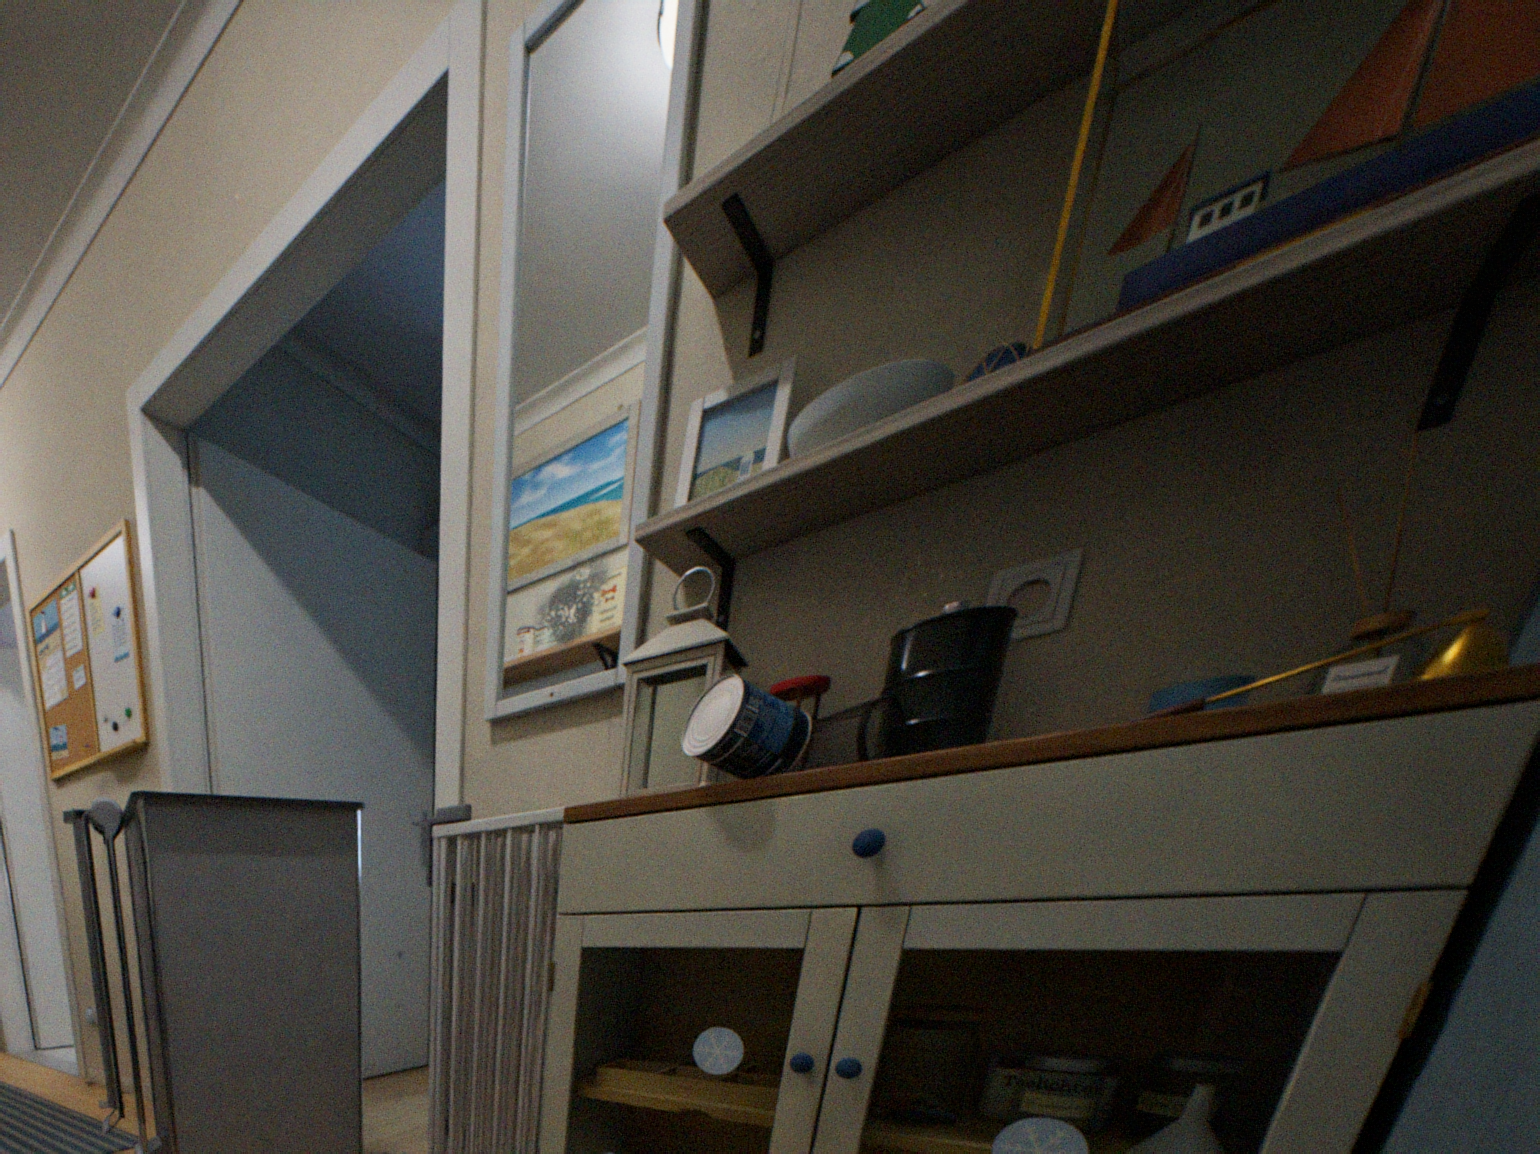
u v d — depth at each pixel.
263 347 1.690
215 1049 1.419
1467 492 0.634
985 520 0.846
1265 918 0.589
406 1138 2.195
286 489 2.221
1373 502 0.667
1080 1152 0.706
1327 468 0.680
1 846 3.636
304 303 1.572
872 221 0.858
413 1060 3.250
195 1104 1.436
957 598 0.878
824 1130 0.859
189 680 2.134
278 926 1.395
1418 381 0.638
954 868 0.721
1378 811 0.540
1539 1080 0.416
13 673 3.499
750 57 0.902
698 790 0.873
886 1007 0.787
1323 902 0.567
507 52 1.095
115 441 2.008
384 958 2.975
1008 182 0.778
